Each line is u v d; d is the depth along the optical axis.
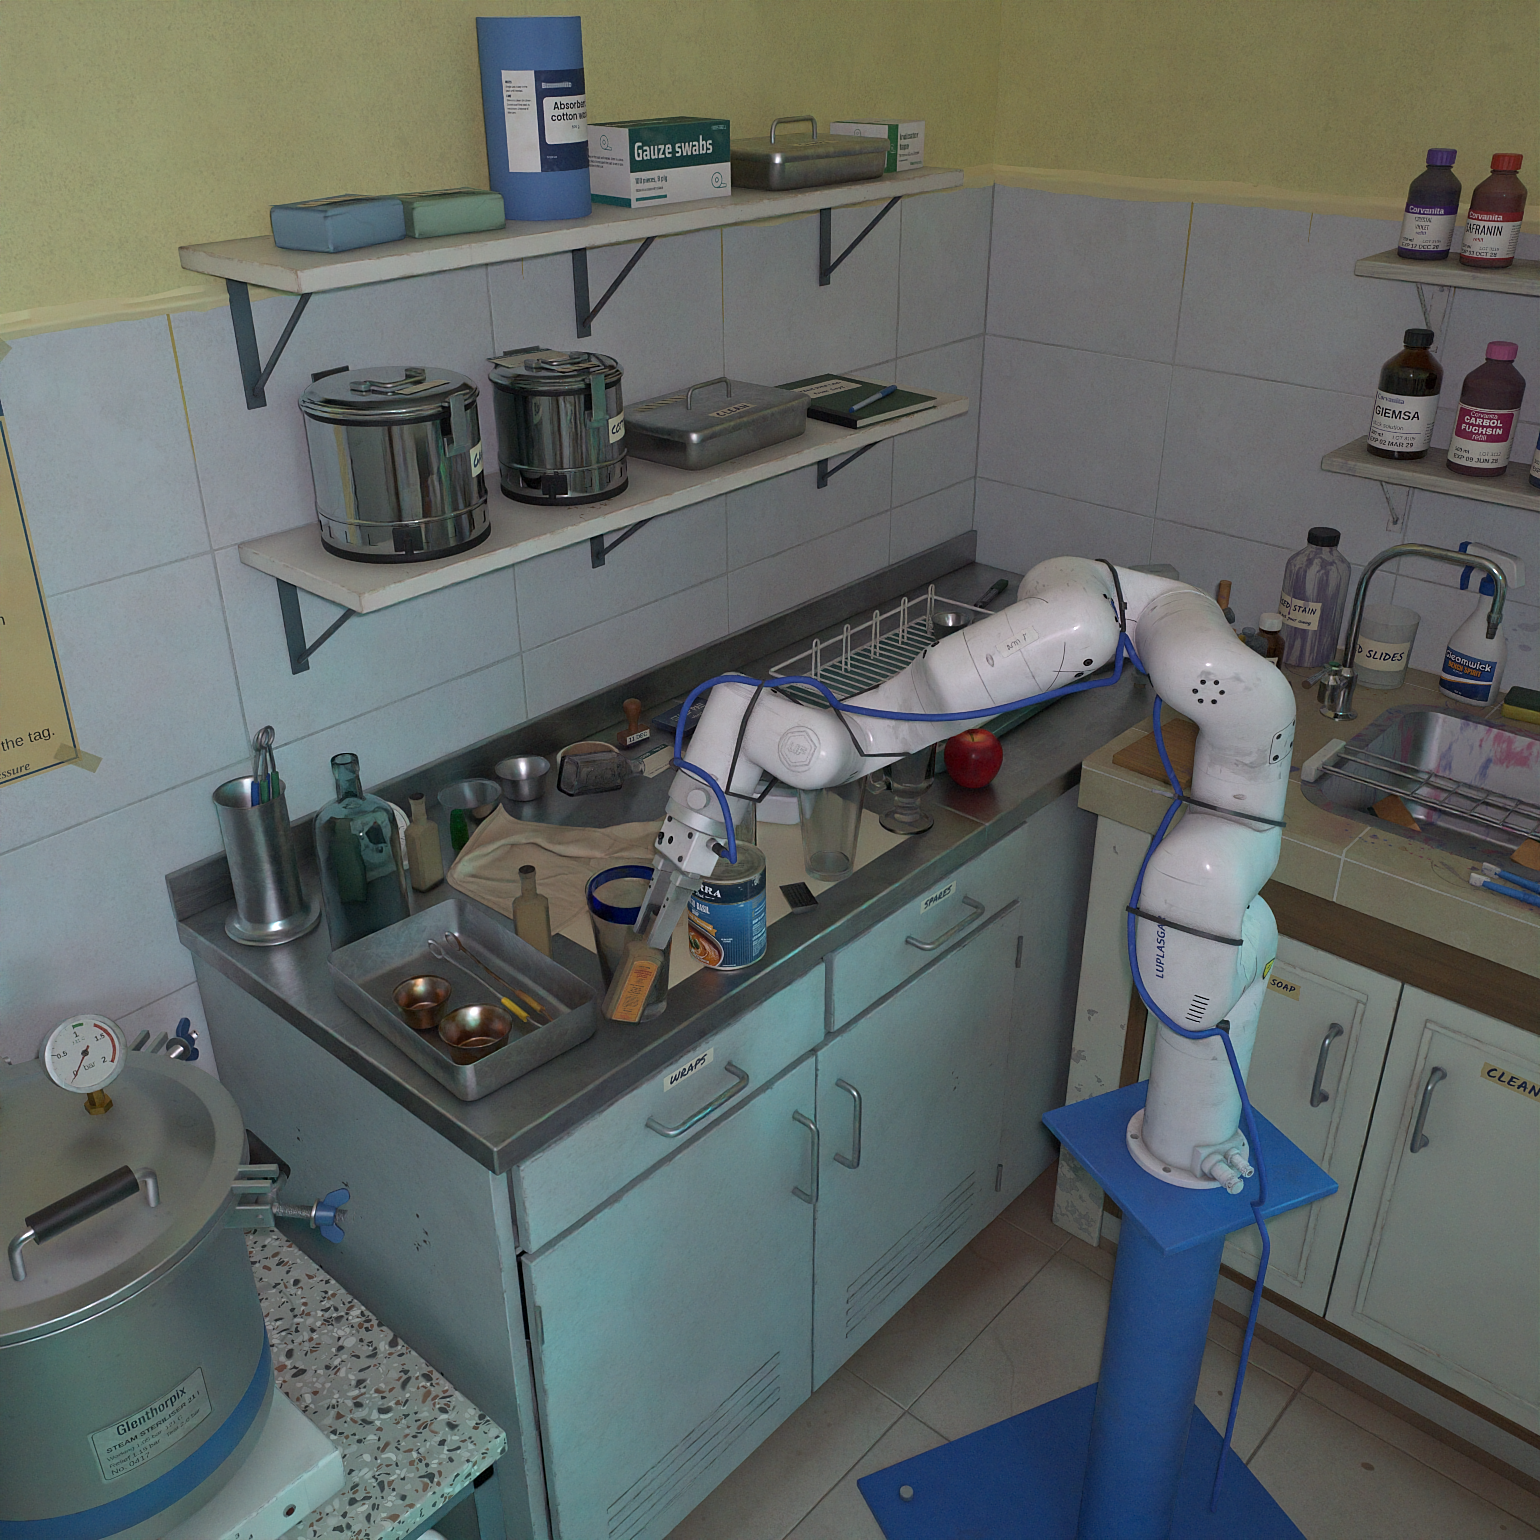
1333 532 2.214
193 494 1.580
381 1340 1.630
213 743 1.691
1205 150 2.224
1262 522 2.360
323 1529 1.431
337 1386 1.577
